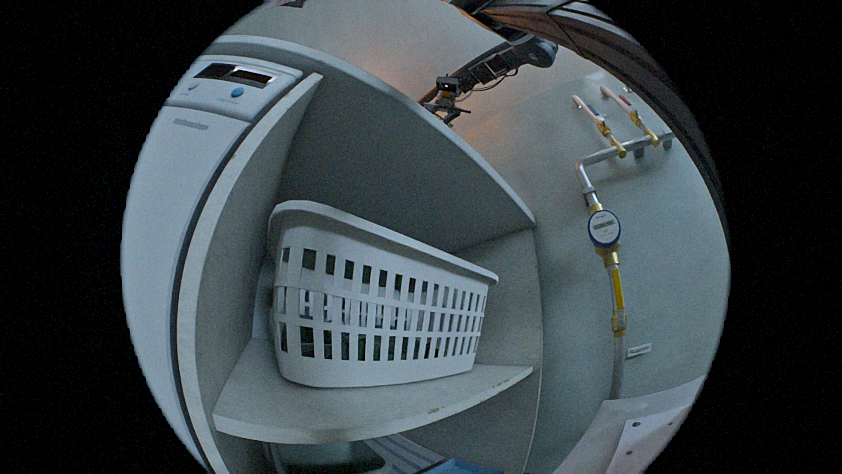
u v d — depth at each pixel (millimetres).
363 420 148
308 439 98
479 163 342
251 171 124
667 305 197
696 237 128
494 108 787
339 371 236
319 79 159
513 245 565
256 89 96
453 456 455
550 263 484
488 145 763
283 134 174
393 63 1076
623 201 336
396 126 269
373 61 1036
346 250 268
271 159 181
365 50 916
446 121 506
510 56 315
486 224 546
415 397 241
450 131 299
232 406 77
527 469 287
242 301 252
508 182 650
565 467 51
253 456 112
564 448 257
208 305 86
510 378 328
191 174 62
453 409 214
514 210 471
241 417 71
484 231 585
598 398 267
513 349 477
